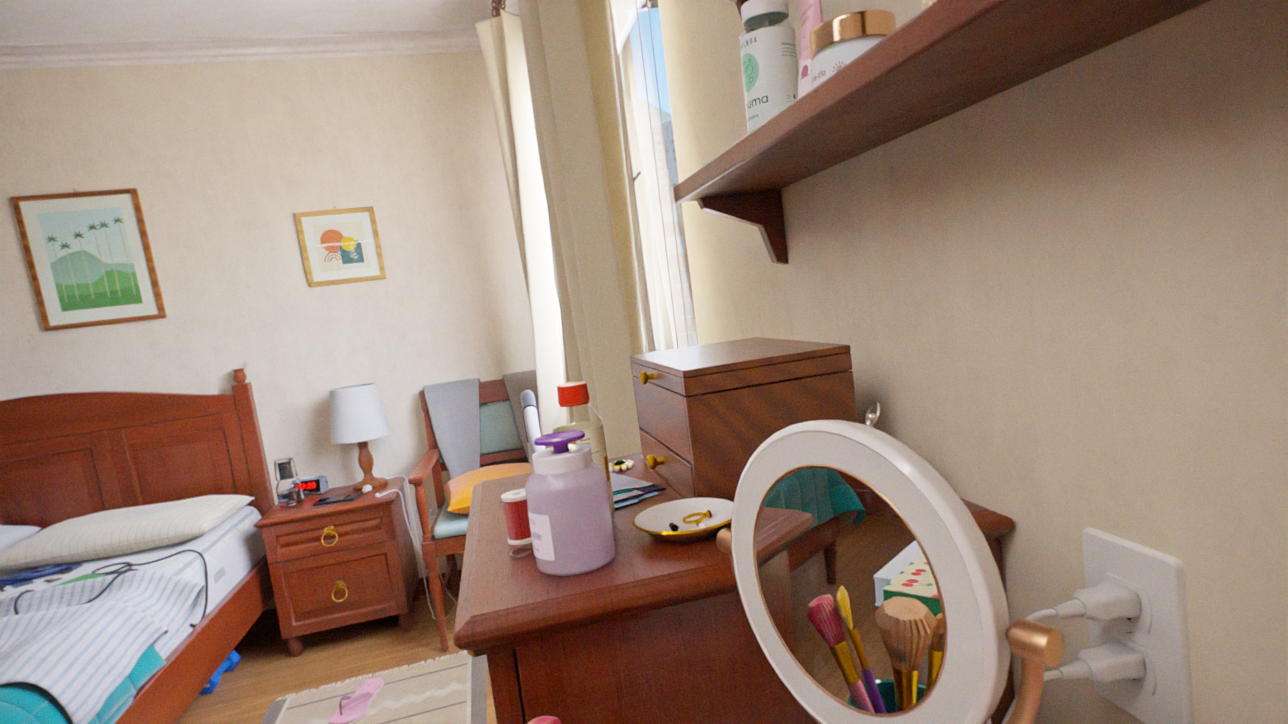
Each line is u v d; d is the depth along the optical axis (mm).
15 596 2111
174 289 3029
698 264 1323
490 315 3303
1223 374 399
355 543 2878
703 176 782
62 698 1612
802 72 651
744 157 657
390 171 3156
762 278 1024
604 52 1218
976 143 557
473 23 3067
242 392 3061
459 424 3176
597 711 536
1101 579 496
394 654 2803
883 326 725
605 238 1176
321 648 2949
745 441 664
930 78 449
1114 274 455
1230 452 402
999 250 549
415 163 3174
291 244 3103
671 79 1316
